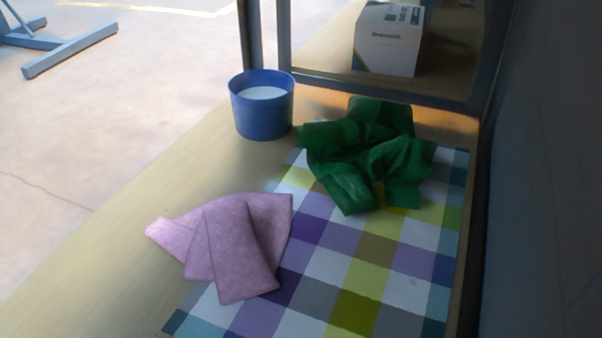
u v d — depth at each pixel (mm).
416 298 550
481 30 1412
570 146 358
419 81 1076
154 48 1853
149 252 619
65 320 522
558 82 443
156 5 2420
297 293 558
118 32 2050
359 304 543
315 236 640
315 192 724
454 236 637
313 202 702
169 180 756
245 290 557
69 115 1382
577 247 286
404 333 509
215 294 558
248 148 837
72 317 526
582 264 269
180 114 1374
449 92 1026
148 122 1335
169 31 2034
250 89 907
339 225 658
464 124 904
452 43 1299
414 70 1081
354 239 635
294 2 2412
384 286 566
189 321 525
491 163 818
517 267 440
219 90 1513
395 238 635
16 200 1033
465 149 826
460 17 1525
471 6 1649
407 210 686
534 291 357
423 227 653
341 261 601
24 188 1072
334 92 1031
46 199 1036
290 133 881
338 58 1202
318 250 618
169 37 1964
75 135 1279
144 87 1538
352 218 671
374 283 570
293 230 651
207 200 711
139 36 1988
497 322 452
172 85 1548
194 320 527
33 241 918
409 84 1063
